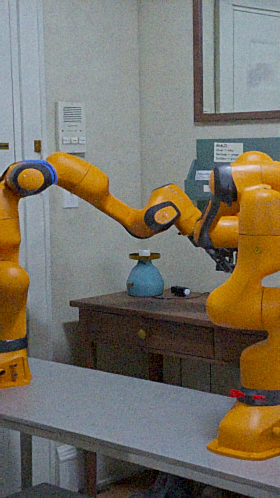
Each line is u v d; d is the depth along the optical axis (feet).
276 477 6.130
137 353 11.634
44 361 9.510
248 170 6.843
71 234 10.741
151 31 11.217
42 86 10.226
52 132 10.462
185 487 10.450
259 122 10.277
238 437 6.558
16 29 10.038
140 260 10.662
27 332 10.329
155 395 8.142
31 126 10.175
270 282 10.349
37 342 10.389
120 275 11.350
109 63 11.044
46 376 8.883
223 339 9.116
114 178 11.195
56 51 10.451
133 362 11.590
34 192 8.396
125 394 8.189
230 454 6.516
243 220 6.670
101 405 7.854
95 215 10.999
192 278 11.095
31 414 7.629
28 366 8.744
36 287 10.337
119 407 7.785
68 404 7.902
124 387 8.427
